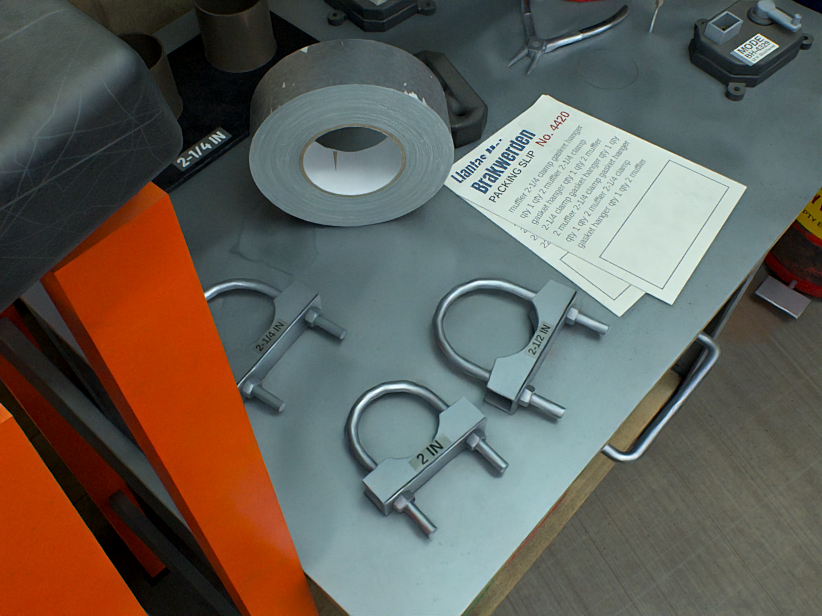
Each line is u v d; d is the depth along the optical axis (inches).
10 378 28.99
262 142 22.55
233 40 28.38
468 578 20.01
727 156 27.39
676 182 26.67
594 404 22.50
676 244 25.31
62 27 7.59
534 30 30.45
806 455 57.60
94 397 39.60
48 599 10.17
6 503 8.61
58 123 7.24
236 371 22.18
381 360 23.31
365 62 21.64
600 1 31.82
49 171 7.37
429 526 20.12
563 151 27.46
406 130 22.66
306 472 21.52
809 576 53.11
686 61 29.92
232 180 27.04
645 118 28.38
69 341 23.76
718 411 59.50
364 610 19.62
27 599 9.84
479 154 27.49
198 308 11.34
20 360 25.90
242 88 29.05
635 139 27.72
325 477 21.44
